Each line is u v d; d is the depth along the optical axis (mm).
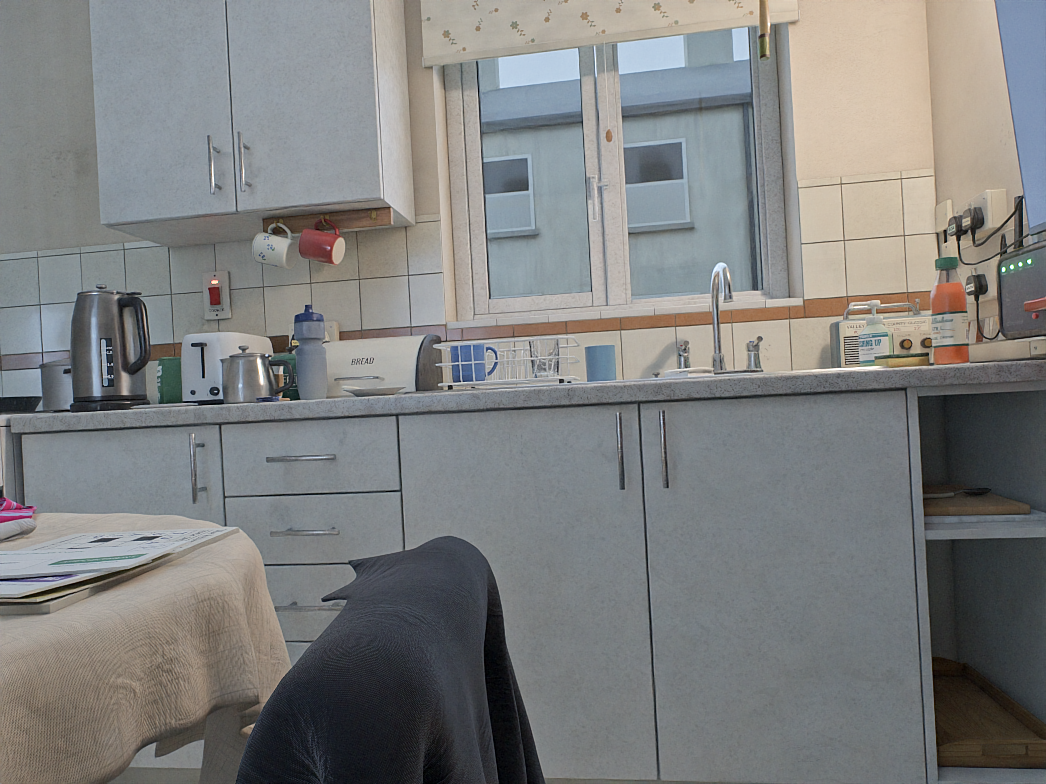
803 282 1861
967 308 1688
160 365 1935
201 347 1751
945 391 1283
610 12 1916
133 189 1816
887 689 1300
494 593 654
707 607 1346
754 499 1332
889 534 1298
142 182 1813
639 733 1366
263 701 672
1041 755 1308
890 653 1299
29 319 2189
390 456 1434
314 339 1667
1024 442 1442
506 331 1974
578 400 1357
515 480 1397
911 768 1295
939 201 1801
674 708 1356
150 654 501
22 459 1574
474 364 1601
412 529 1428
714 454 1342
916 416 1290
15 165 2202
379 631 391
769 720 1331
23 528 830
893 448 1296
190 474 1498
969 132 1636
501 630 649
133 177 1816
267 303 2076
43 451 1547
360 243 2033
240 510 1482
